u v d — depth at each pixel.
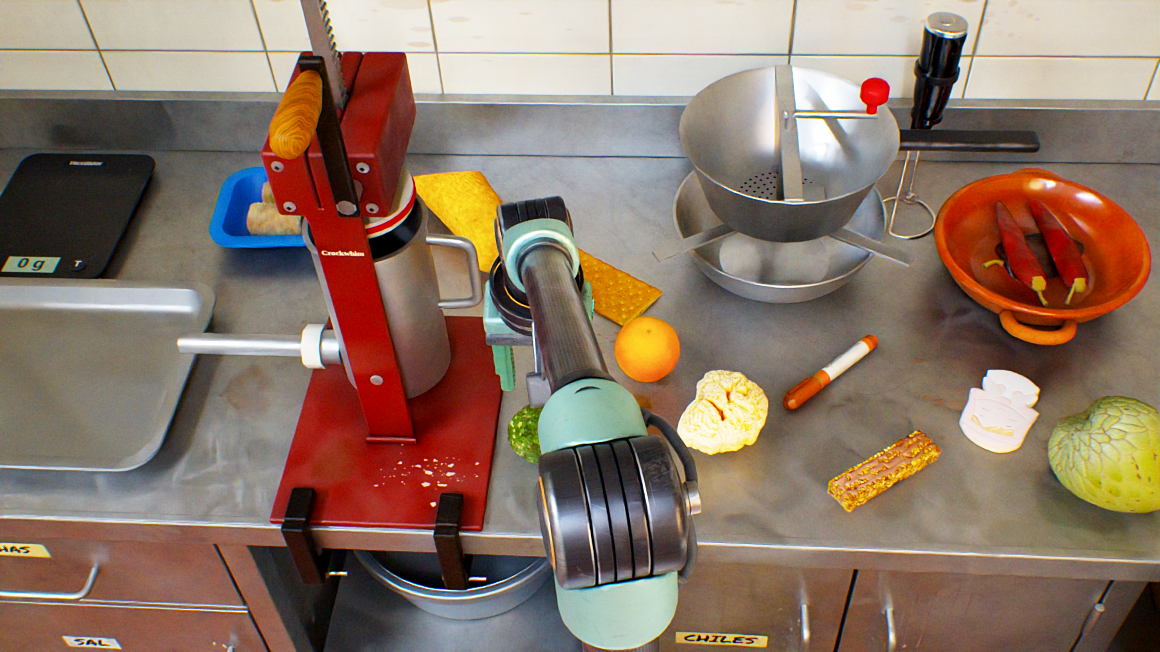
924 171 1.391
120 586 1.250
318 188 0.906
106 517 1.107
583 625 0.556
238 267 1.328
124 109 1.430
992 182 1.286
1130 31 1.277
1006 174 1.290
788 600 1.175
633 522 0.511
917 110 1.199
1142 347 1.196
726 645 1.252
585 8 1.302
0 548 1.205
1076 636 1.190
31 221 1.368
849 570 1.127
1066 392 1.161
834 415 1.153
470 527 1.074
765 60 1.336
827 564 1.072
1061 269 1.217
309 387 1.194
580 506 0.511
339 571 1.170
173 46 1.379
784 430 1.143
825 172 1.256
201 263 1.335
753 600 1.180
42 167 1.434
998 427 1.122
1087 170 1.381
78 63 1.407
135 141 1.467
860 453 1.121
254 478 1.130
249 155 1.463
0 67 1.420
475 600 1.363
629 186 1.395
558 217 0.781
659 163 1.421
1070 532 1.054
